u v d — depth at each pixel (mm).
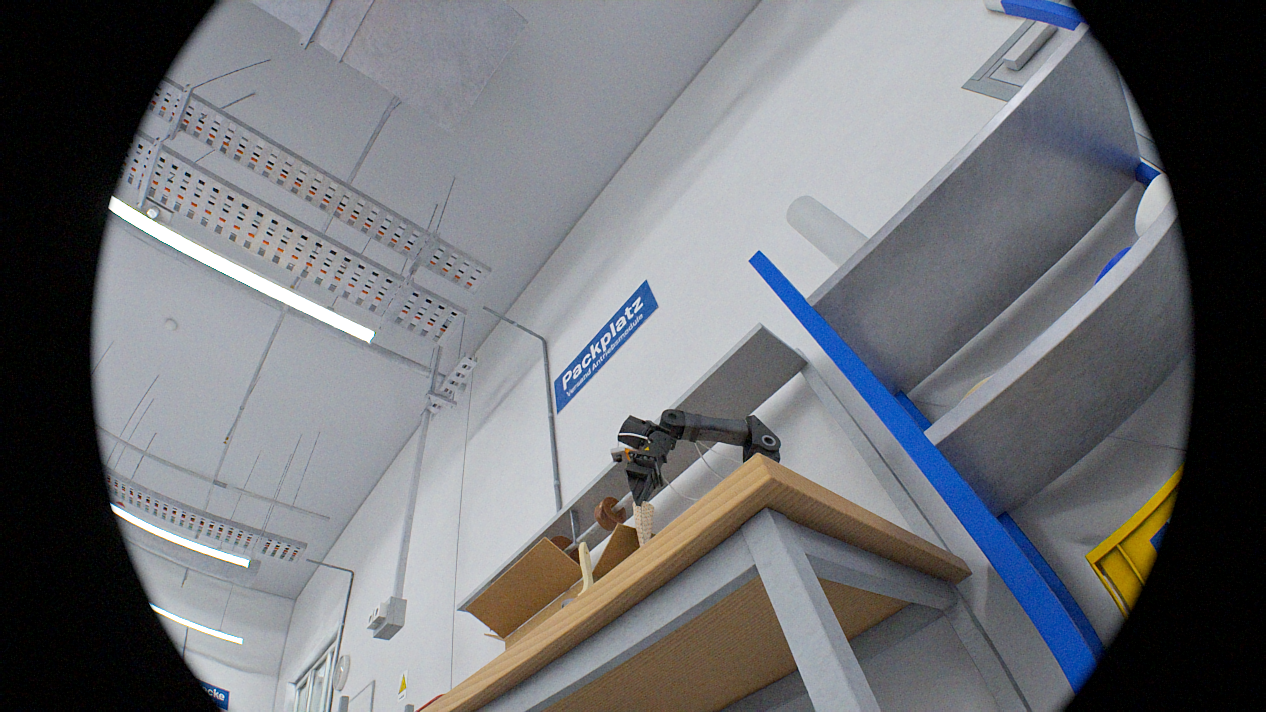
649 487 1079
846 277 979
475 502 3114
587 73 3398
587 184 3900
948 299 1085
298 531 5669
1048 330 636
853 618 932
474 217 3861
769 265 1163
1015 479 856
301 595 6376
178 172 2104
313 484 5239
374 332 2886
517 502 2688
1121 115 865
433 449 4307
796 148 2193
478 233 3949
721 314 2069
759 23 3149
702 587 594
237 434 4595
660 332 2364
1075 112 844
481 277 3025
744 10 3335
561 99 3470
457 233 3909
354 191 2552
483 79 2692
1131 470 828
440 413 4639
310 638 5022
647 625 630
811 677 441
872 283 1004
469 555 2848
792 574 509
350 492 5437
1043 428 760
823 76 2285
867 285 1005
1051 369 654
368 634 3605
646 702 983
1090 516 858
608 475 1637
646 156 3561
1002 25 1546
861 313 1050
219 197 2243
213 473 4827
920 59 1814
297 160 2366
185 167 2102
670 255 2629
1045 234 1029
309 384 4445
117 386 3906
